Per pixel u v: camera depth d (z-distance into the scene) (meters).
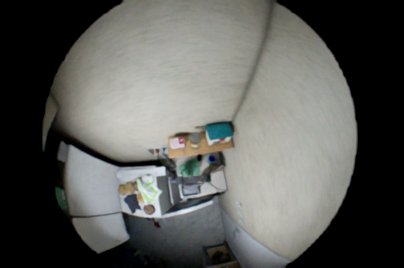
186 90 0.437
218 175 1.163
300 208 0.136
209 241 1.184
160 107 0.502
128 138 0.708
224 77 0.394
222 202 1.391
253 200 0.502
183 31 0.177
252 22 0.119
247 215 0.553
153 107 0.488
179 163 1.232
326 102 0.071
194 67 0.330
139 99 0.410
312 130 0.146
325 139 0.094
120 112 0.438
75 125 0.305
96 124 0.429
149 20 0.098
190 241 1.180
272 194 0.331
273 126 0.336
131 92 0.356
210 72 0.363
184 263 0.707
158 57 0.254
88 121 0.365
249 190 0.567
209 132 0.690
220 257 0.743
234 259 0.468
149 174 1.053
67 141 0.349
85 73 0.125
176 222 1.436
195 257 0.876
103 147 0.738
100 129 0.490
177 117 0.613
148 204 0.822
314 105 0.121
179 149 0.764
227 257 0.746
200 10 0.097
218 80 0.408
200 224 1.435
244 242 0.479
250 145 0.546
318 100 0.100
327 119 0.080
